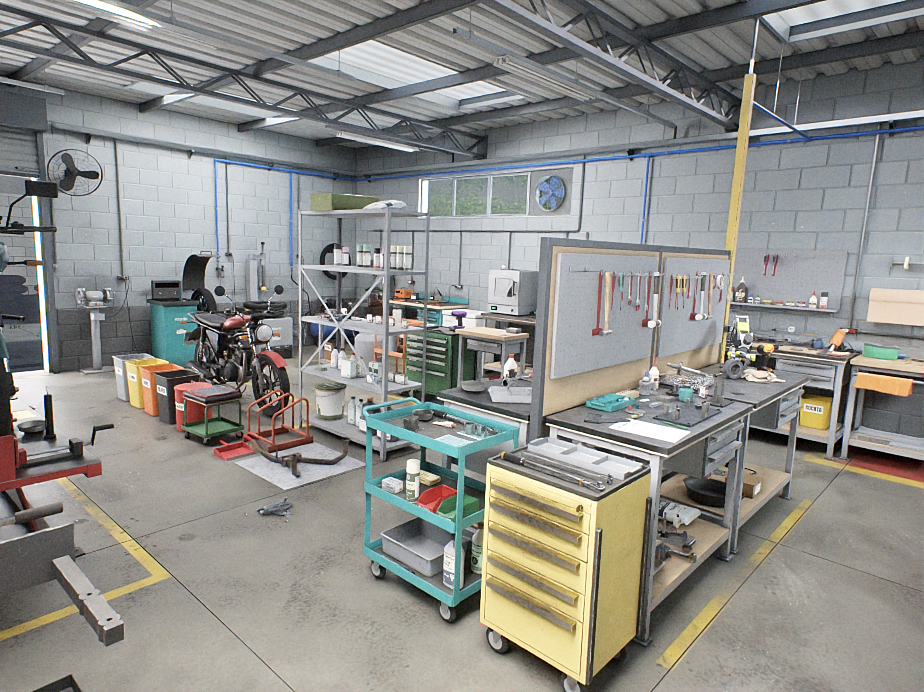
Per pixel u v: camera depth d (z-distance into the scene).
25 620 2.626
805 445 5.527
